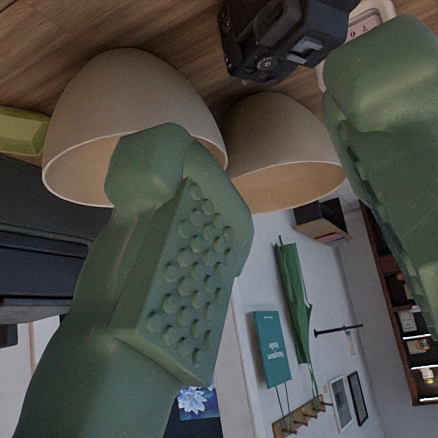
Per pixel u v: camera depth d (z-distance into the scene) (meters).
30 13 0.376
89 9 0.383
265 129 0.494
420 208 0.050
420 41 0.058
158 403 0.069
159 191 0.074
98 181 0.509
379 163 0.057
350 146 0.067
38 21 0.386
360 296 4.668
